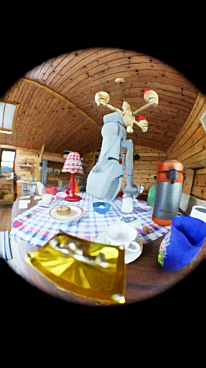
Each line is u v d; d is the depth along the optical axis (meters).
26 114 0.656
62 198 0.582
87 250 0.055
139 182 2.283
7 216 0.581
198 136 0.347
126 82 0.399
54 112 1.008
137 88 0.442
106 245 0.067
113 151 0.225
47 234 0.164
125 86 0.467
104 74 0.328
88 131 1.987
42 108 0.771
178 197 0.201
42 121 1.068
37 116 0.874
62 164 2.857
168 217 0.211
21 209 0.238
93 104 0.976
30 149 1.660
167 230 0.183
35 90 0.335
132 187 0.552
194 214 0.097
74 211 0.372
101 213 0.359
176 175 0.177
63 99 0.785
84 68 0.228
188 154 0.674
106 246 0.065
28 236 0.114
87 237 0.198
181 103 0.291
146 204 0.509
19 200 0.323
